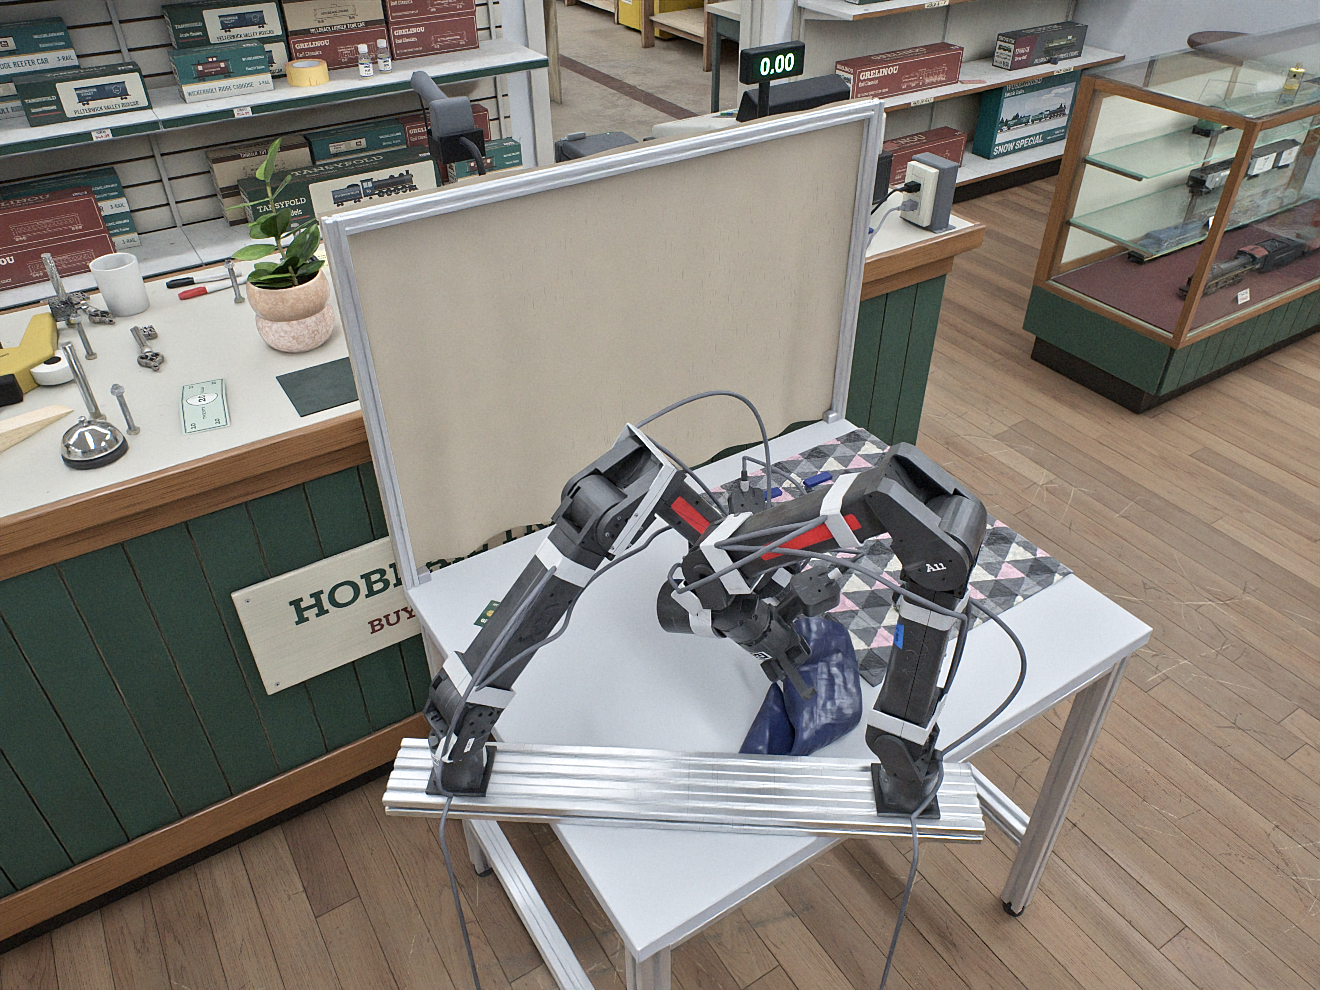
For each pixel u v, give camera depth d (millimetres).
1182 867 1889
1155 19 4583
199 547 1519
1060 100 4826
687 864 1091
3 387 1498
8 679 1461
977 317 3708
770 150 1447
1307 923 1798
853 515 910
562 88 6246
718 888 1068
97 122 2678
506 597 1082
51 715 1530
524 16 3456
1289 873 1878
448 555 1504
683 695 1286
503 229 1279
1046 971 1731
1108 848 1923
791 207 1515
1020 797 2017
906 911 1823
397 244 1209
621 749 1180
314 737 1851
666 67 6636
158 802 1730
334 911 1831
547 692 1292
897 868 1892
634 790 1135
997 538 1527
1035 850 1686
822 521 911
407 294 1249
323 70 2960
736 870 1085
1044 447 3021
